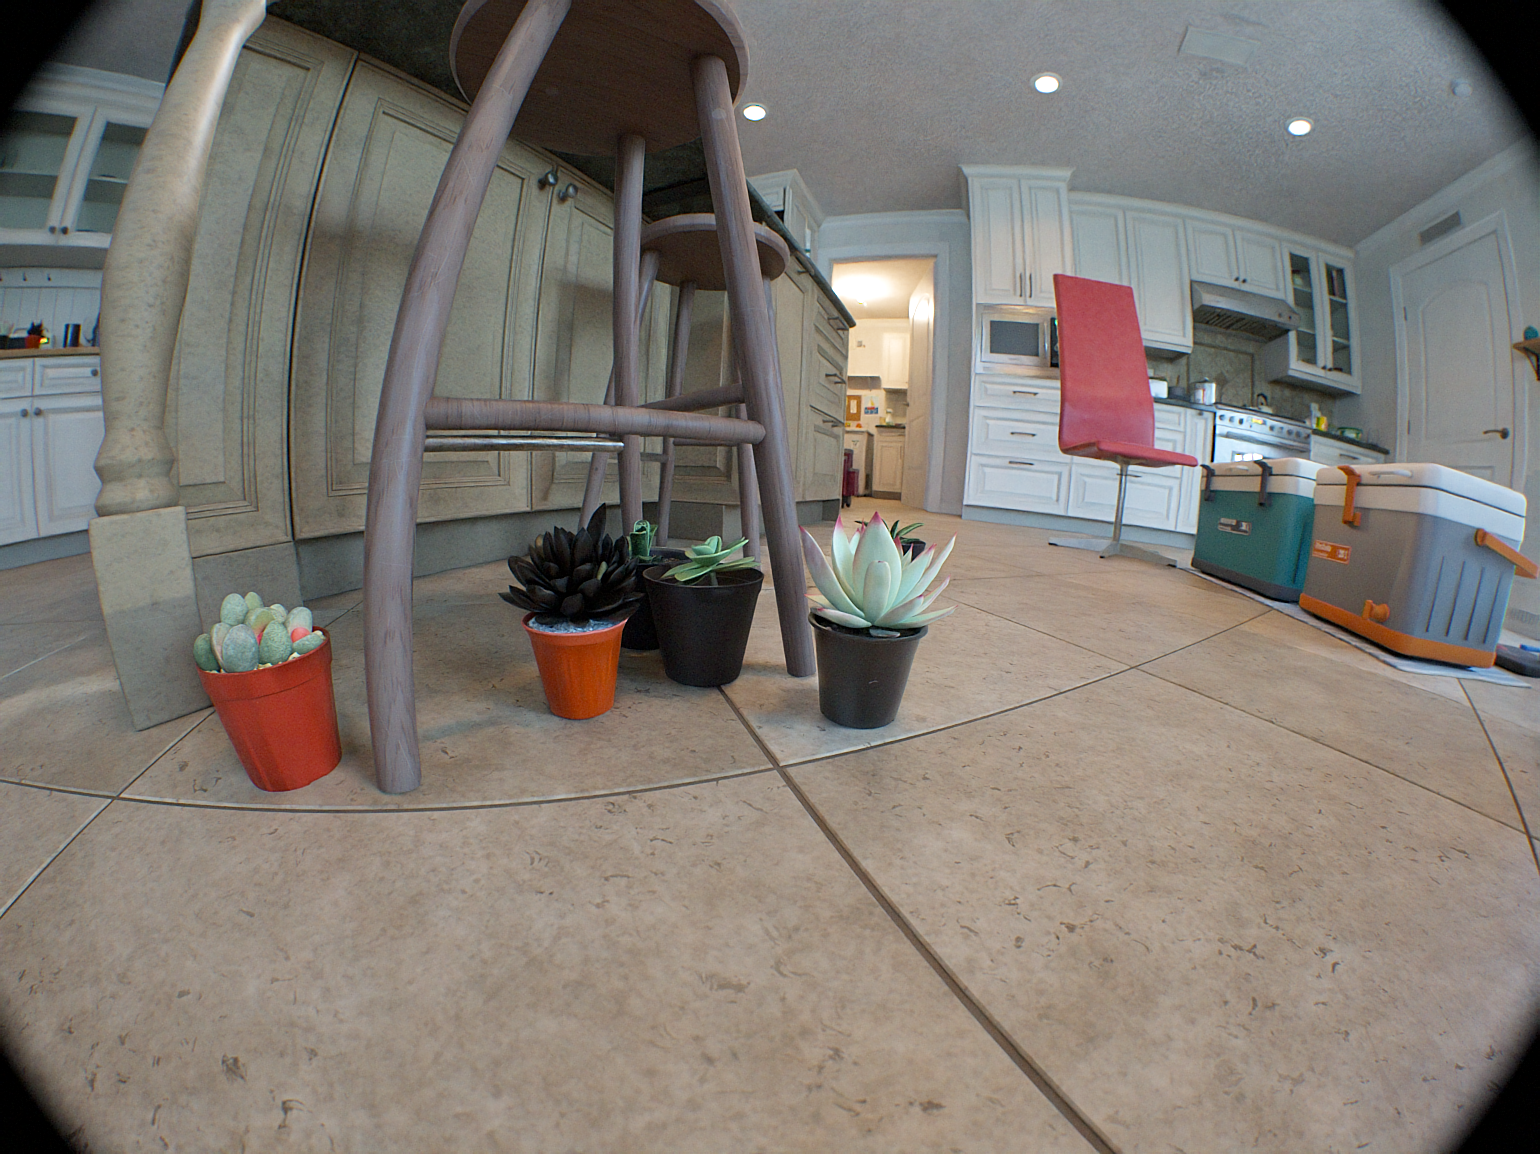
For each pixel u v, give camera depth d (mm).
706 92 313
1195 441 2184
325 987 99
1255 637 576
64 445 654
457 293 636
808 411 1535
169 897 94
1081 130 1682
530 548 319
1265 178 1359
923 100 1781
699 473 1267
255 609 186
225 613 185
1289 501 801
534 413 265
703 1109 95
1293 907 126
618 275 501
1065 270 2284
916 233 3101
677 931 166
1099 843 207
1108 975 129
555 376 885
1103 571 1167
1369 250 1273
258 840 150
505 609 587
